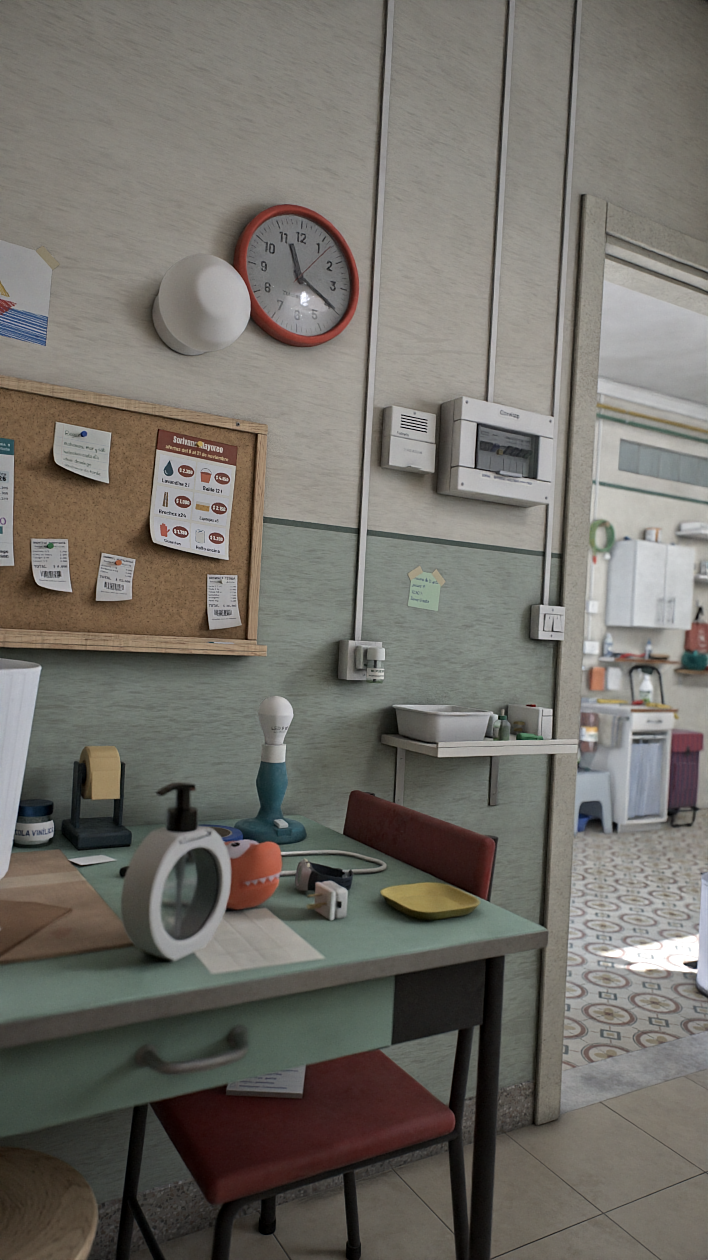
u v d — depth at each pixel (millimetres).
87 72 1437
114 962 892
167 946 891
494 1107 1076
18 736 1110
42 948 910
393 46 1732
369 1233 1606
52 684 1434
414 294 1774
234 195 1571
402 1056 1813
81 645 1396
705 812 6013
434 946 987
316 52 1646
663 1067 2302
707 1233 1660
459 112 1817
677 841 5044
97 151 1448
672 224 2152
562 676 1990
